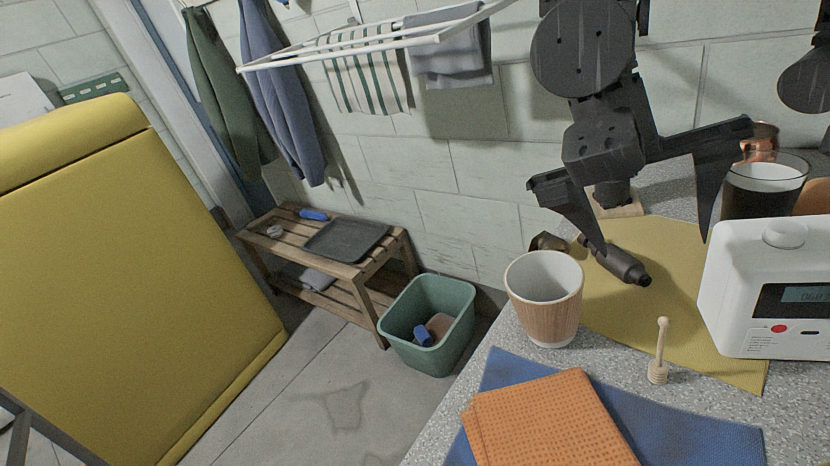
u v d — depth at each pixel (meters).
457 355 1.618
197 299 1.607
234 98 1.796
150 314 1.464
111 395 1.380
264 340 1.893
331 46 0.882
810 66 0.403
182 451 1.604
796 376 0.443
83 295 1.292
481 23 0.780
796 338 0.433
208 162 2.965
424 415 1.491
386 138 1.490
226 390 1.747
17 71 2.223
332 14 1.295
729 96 0.796
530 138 1.122
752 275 0.399
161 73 2.638
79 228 1.270
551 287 0.582
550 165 1.134
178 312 1.548
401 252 1.811
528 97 1.054
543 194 0.364
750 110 0.789
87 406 1.324
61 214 1.230
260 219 2.122
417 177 1.513
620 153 0.248
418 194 1.569
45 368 1.226
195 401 1.633
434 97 1.242
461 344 1.627
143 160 1.406
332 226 1.917
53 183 1.208
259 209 3.169
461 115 1.220
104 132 1.305
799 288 0.399
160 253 1.477
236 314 1.758
